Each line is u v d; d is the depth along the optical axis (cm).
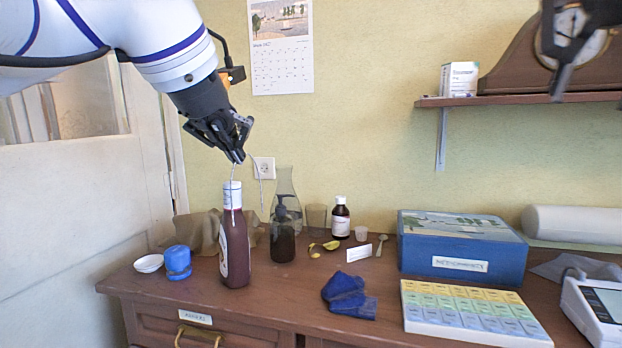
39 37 24.0
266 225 100.3
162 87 35.1
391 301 58.7
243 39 92.4
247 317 56.7
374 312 54.7
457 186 83.3
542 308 55.4
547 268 68.5
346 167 91.5
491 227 68.6
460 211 84.5
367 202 91.9
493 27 73.0
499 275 62.4
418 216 77.0
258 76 93.0
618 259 71.7
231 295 62.3
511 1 70.8
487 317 50.1
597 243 67.0
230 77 44.7
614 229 64.4
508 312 51.2
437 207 86.1
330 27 84.1
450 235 65.0
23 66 19.0
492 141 78.3
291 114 93.0
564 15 59.6
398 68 81.2
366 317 53.8
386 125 85.4
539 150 75.7
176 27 30.9
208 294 62.9
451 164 82.5
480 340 47.5
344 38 83.6
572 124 72.5
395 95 82.9
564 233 67.3
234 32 92.8
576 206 69.8
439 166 83.3
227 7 91.7
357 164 90.3
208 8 93.6
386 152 87.0
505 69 64.4
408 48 79.5
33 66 19.6
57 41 26.6
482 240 62.2
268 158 97.7
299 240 87.9
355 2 80.8
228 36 93.6
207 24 94.8
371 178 90.0
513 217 80.8
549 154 75.2
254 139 98.7
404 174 86.8
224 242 62.6
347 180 92.3
